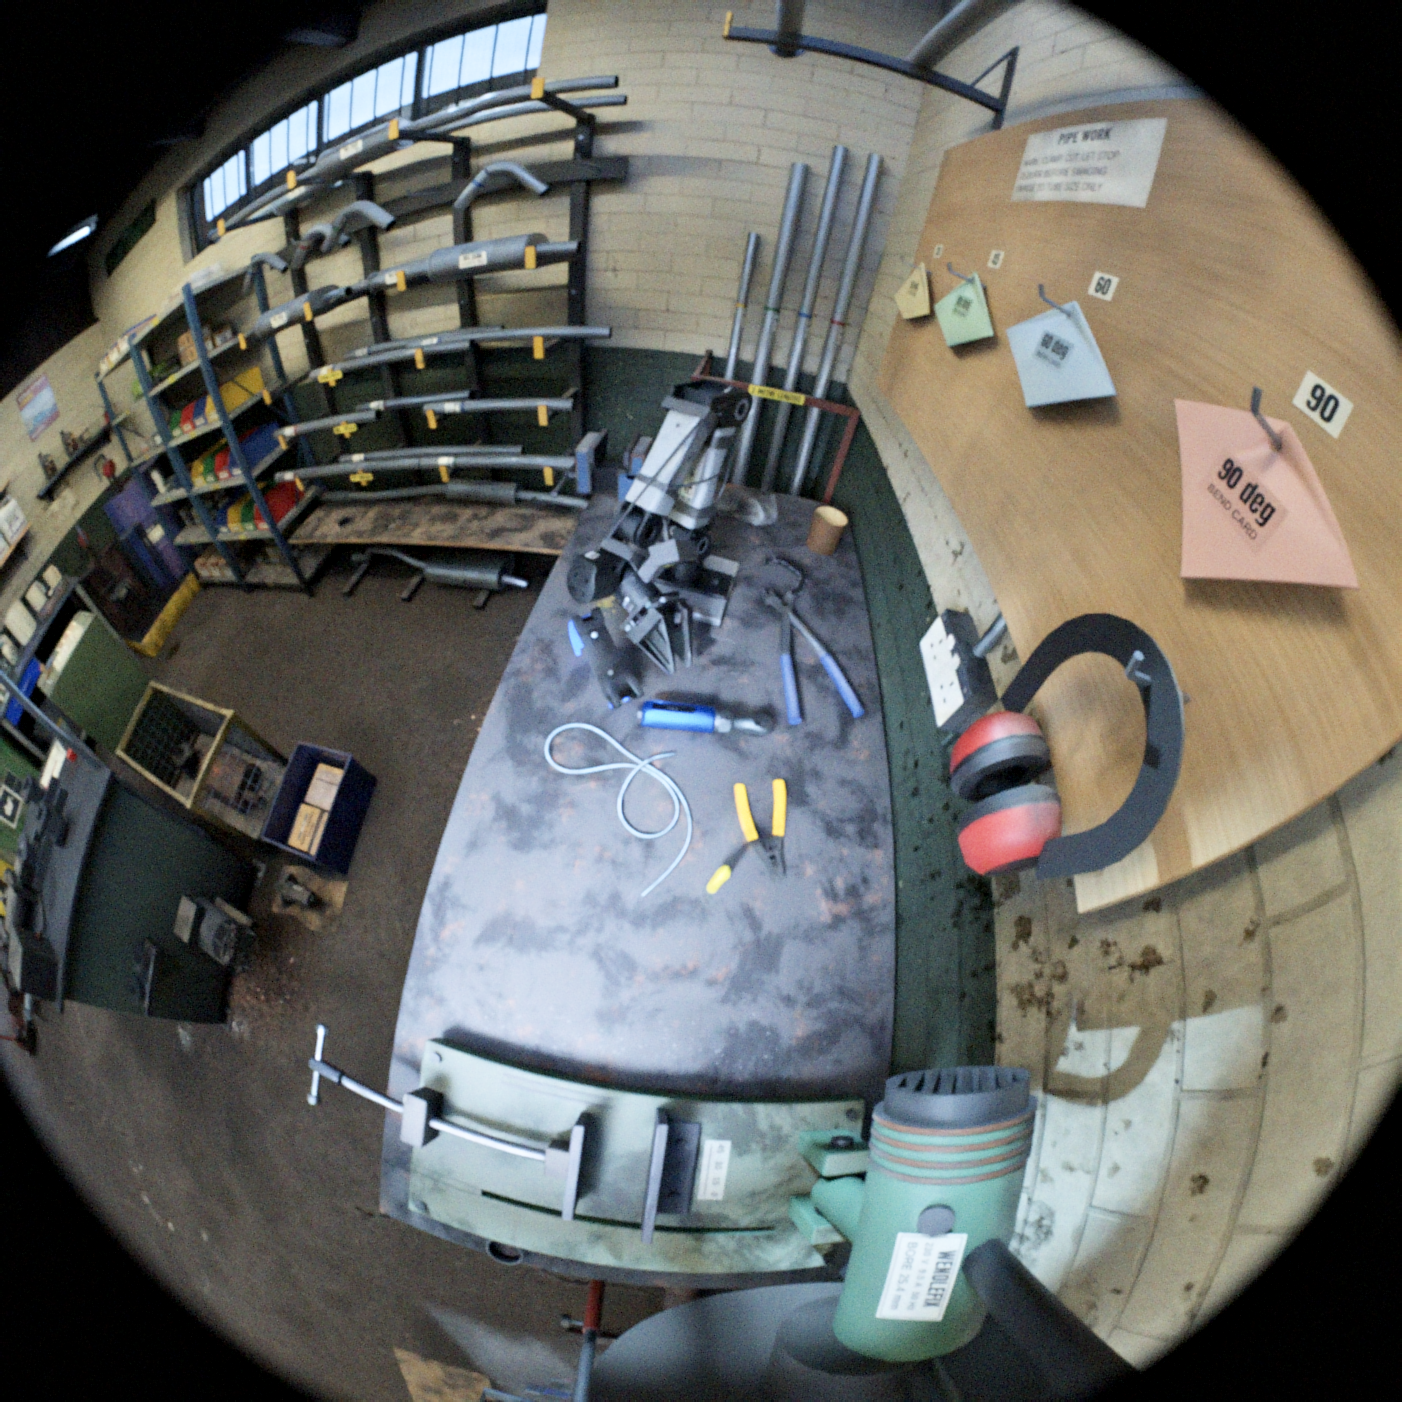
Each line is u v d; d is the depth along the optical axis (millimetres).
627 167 698
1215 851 136
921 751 663
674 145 653
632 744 722
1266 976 88
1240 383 88
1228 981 118
